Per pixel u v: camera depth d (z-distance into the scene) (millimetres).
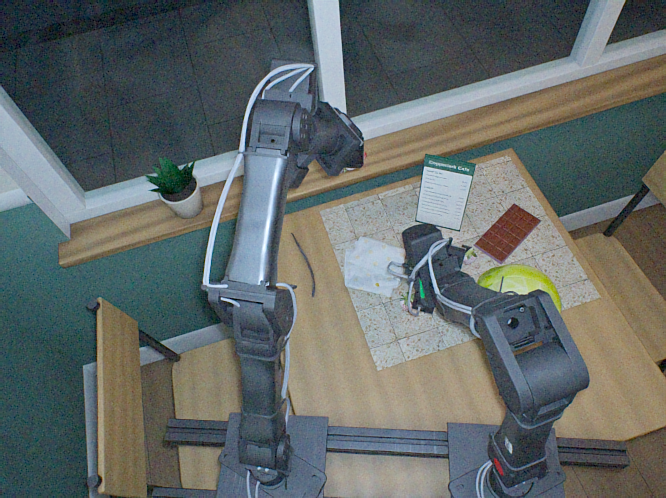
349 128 815
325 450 947
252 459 825
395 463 971
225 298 695
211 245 650
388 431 962
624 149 1676
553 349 609
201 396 1353
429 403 1022
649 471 1595
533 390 586
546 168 1628
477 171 1306
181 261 1453
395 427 1004
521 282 968
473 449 930
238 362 1393
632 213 2068
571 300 1110
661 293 1887
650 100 1496
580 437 971
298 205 1404
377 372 1062
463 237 1210
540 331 635
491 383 1034
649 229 2025
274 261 669
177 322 1725
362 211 1269
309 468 924
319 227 1255
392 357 1075
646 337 1348
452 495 888
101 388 1006
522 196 1257
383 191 1297
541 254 1172
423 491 943
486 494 883
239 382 1365
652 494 1563
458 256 996
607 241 1499
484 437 939
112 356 1077
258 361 739
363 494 948
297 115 664
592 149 1618
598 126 1525
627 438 965
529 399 587
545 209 1234
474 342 1079
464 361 1060
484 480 894
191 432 995
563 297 1115
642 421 978
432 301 890
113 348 1090
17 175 1080
